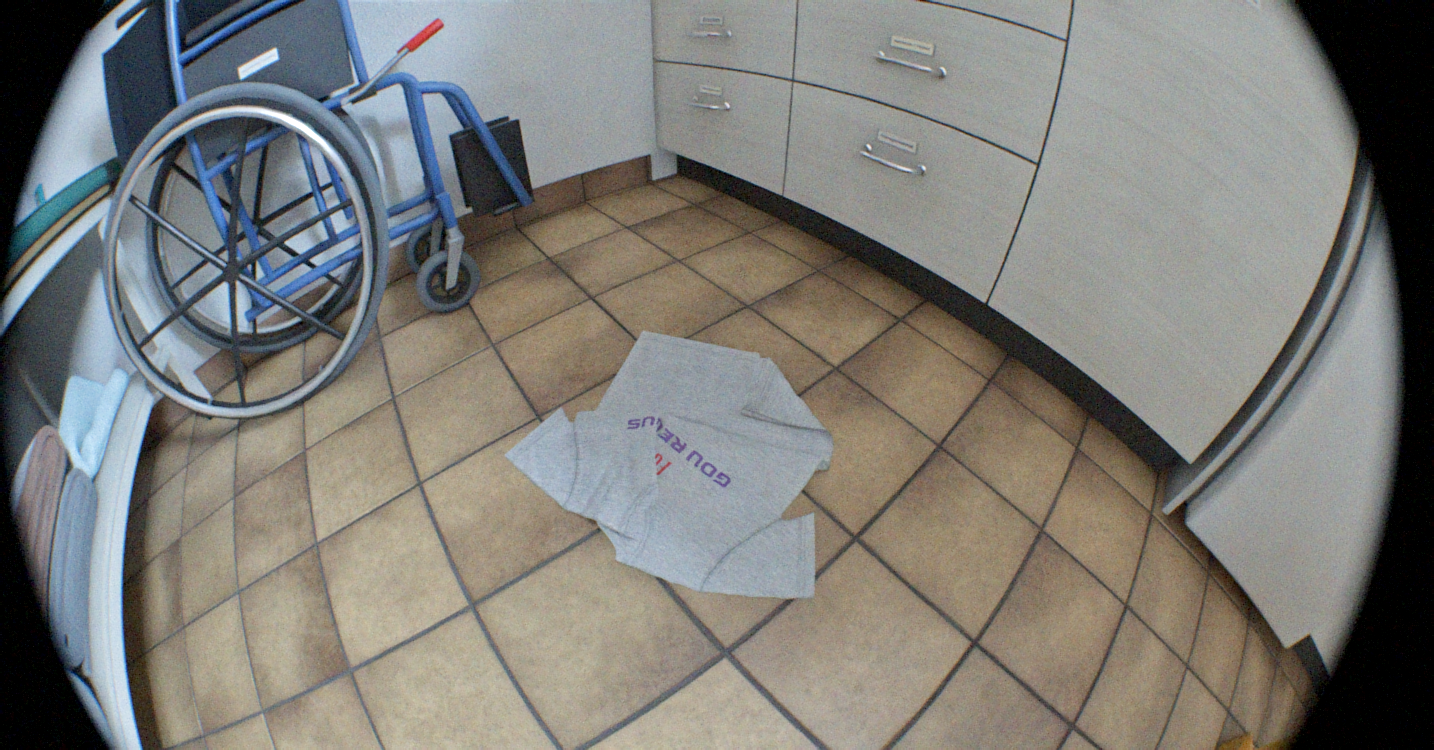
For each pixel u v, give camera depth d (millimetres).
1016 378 672
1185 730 171
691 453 566
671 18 852
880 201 730
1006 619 390
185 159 351
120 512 185
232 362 649
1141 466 514
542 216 1083
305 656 322
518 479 545
